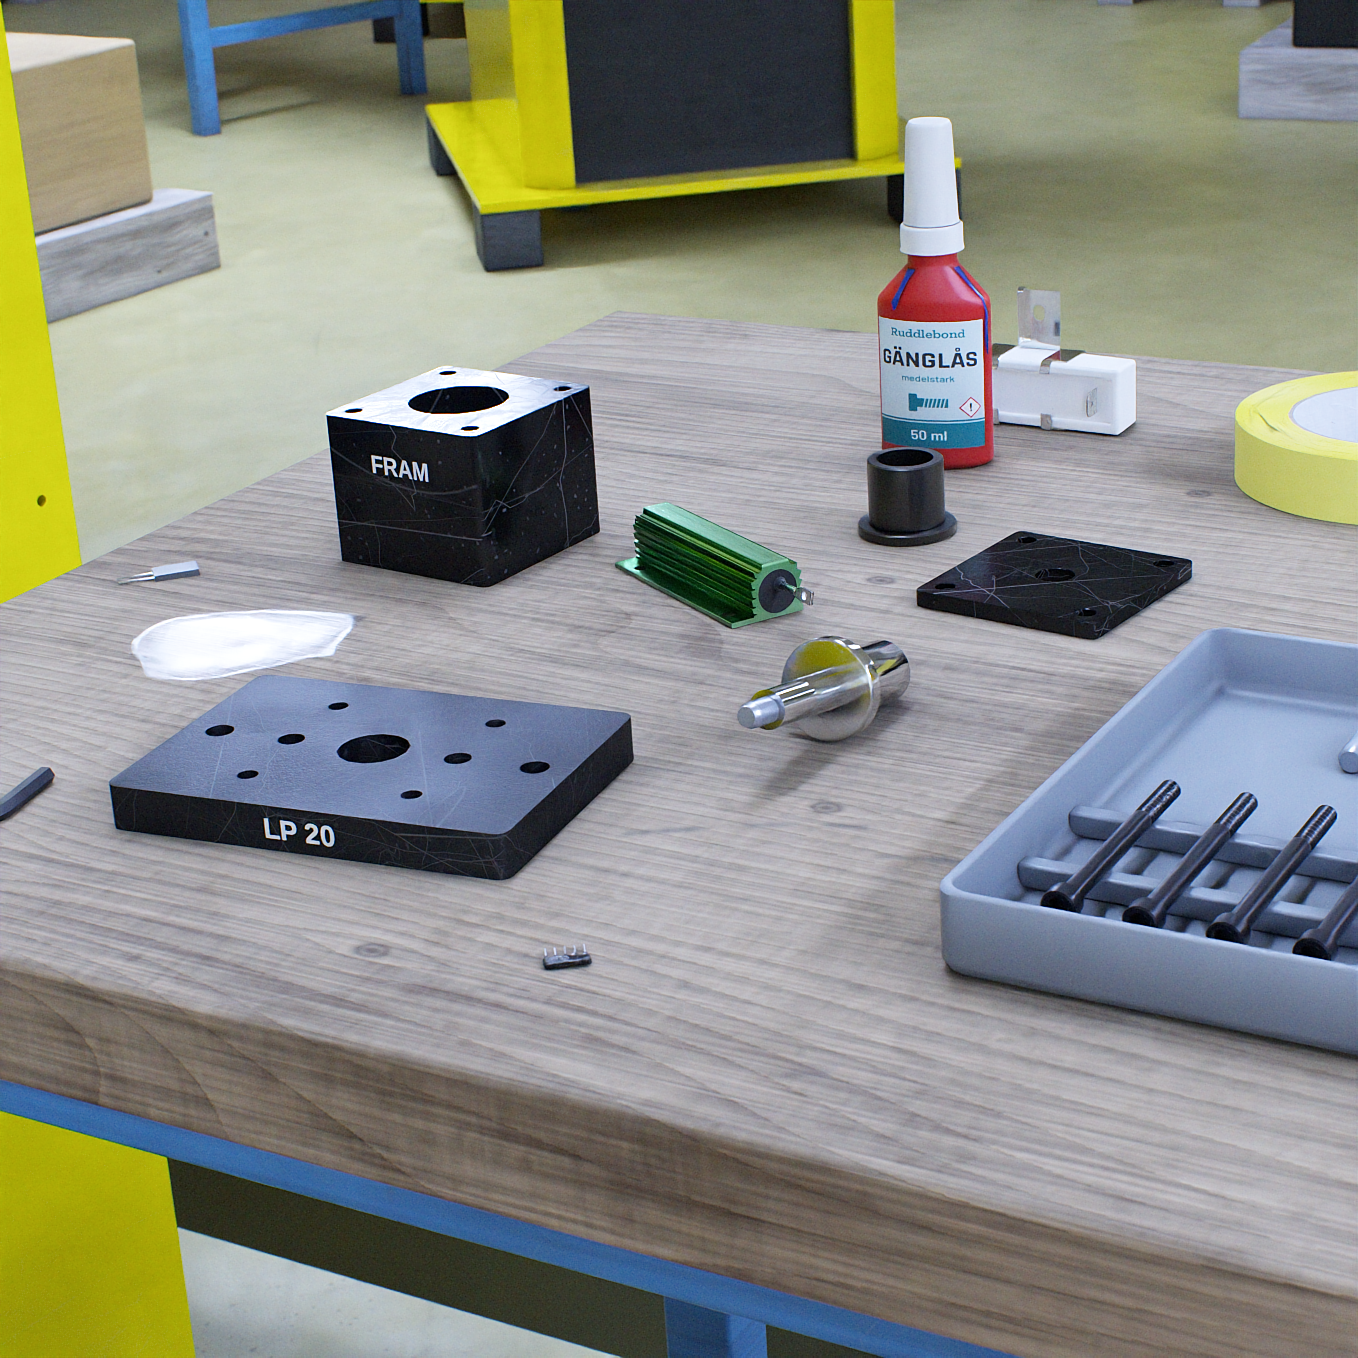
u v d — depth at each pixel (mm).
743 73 5296
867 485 1034
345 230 5659
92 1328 1723
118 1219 1723
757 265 5178
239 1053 724
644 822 815
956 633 940
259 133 6702
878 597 976
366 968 740
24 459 1560
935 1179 629
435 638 964
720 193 5774
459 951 746
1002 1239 621
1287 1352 594
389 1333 2112
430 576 1022
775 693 825
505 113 5473
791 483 1100
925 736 861
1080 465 1100
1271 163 5730
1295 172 5638
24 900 791
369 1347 2097
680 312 4892
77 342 4946
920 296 1081
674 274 5151
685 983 722
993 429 1151
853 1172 636
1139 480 1078
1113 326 4639
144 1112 750
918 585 985
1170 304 4747
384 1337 2108
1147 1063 670
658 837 805
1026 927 699
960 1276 631
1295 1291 587
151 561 1058
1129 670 901
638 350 1297
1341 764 807
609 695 907
